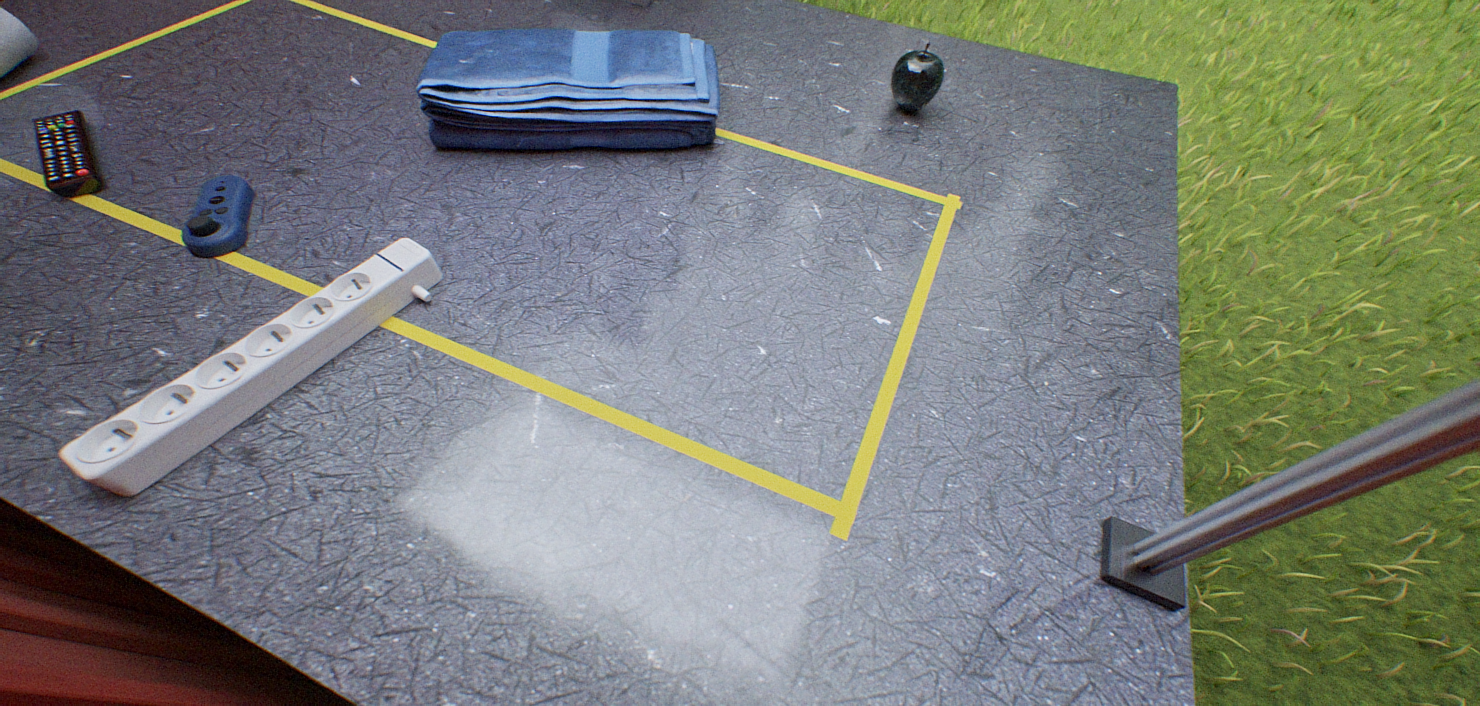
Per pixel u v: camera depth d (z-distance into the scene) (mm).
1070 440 574
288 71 920
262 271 668
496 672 436
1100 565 501
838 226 751
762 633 459
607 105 771
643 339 630
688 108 779
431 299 653
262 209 730
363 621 454
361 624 452
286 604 460
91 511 499
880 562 496
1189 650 465
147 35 958
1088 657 458
